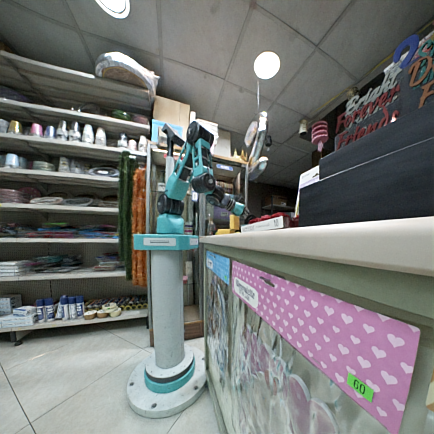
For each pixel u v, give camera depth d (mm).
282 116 1810
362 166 166
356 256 108
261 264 272
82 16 851
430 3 760
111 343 1151
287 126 1981
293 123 1920
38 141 1068
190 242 810
